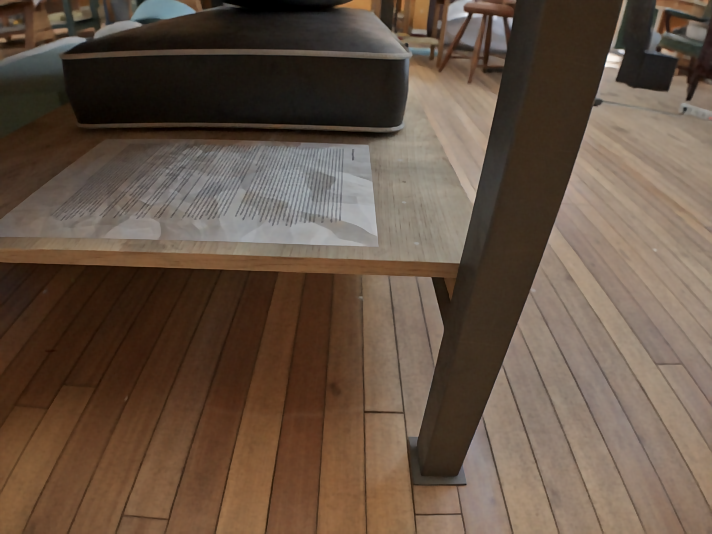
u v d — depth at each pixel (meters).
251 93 0.625
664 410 0.626
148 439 0.551
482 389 0.422
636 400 0.643
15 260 0.387
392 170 0.569
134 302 0.774
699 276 0.949
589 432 0.593
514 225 0.307
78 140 0.625
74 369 0.636
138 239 0.399
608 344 0.746
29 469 0.495
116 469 0.511
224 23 0.735
